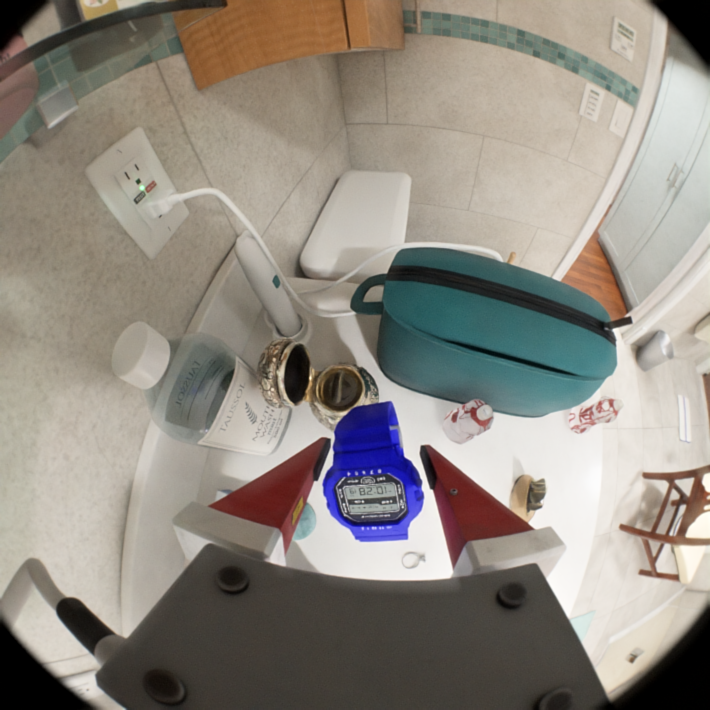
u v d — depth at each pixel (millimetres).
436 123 567
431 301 193
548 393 179
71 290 114
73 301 118
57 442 99
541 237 787
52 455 91
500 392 213
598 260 1404
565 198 604
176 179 192
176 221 205
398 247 233
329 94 469
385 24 148
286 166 394
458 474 88
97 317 143
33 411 81
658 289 725
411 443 267
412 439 269
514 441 248
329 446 121
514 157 571
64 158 72
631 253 1043
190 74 139
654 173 600
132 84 90
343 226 533
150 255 186
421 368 235
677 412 716
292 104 343
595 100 264
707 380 661
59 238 93
